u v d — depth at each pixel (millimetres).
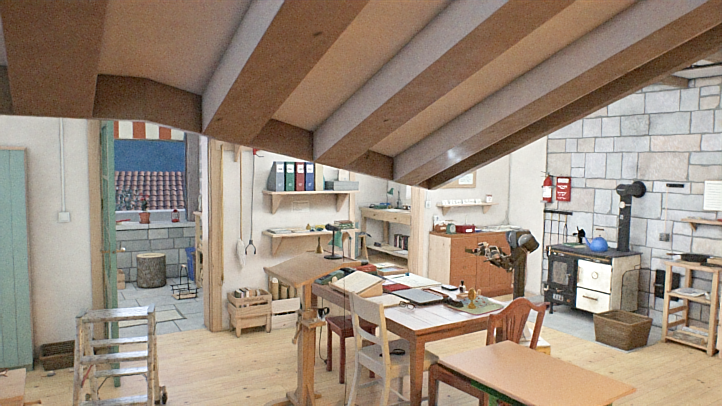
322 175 5305
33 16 1258
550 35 2127
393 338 4987
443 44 1815
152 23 1608
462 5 1727
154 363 3375
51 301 4327
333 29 1550
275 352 4564
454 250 6120
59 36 1352
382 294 3701
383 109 2210
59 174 4289
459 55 1848
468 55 1859
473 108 2752
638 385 3953
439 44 1834
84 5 1254
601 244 5417
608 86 2573
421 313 3240
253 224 5227
